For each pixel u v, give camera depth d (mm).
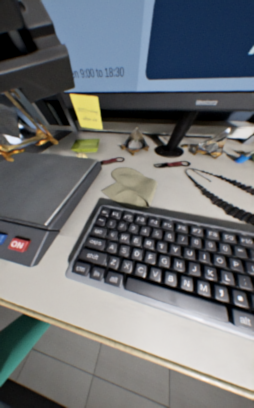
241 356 80
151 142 313
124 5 83
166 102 136
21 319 274
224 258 103
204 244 112
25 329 254
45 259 126
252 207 163
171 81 117
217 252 111
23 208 129
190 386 503
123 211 144
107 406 478
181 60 102
